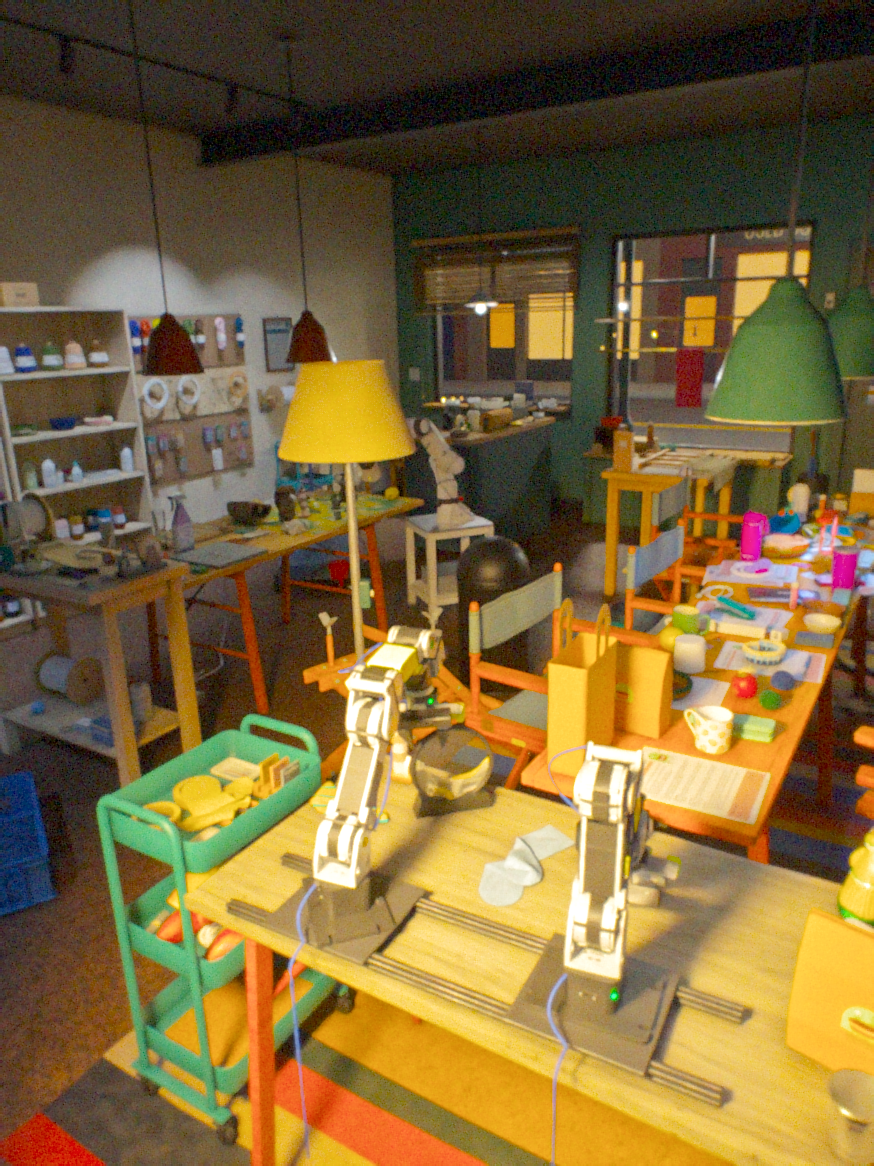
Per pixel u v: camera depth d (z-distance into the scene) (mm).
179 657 3322
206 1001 2108
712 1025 1233
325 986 2110
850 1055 1124
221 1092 1864
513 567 3892
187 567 3249
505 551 3904
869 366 2482
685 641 2379
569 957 1218
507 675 2672
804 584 3112
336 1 3539
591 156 6925
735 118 5937
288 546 3928
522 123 5897
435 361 8307
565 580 5772
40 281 5127
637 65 4392
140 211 5656
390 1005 2243
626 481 5183
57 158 5112
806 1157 1037
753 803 1742
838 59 3886
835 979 1122
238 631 4998
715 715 1993
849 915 1426
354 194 7496
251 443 6800
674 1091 1130
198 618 5238
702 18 3877
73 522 5262
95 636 4985
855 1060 1121
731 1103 1111
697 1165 1800
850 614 2797
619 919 1198
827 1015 1135
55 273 5202
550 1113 1927
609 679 1931
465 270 7718
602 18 3838
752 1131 1072
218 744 2107
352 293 7660
